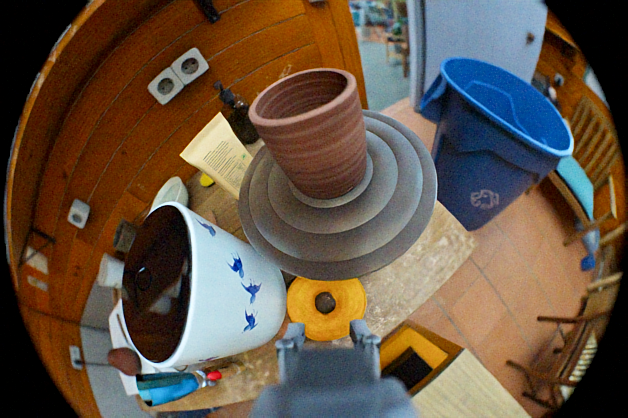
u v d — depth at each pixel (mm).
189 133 383
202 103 350
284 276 272
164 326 97
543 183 747
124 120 239
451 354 232
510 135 294
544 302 473
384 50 2186
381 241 145
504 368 434
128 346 248
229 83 353
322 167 128
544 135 340
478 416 112
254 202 199
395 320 205
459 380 181
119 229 352
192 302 102
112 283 329
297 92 142
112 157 267
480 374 167
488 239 820
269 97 131
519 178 379
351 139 118
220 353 133
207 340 110
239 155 249
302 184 155
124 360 178
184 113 339
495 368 467
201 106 355
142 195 394
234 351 155
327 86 134
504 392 114
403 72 1630
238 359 228
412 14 650
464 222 800
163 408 182
